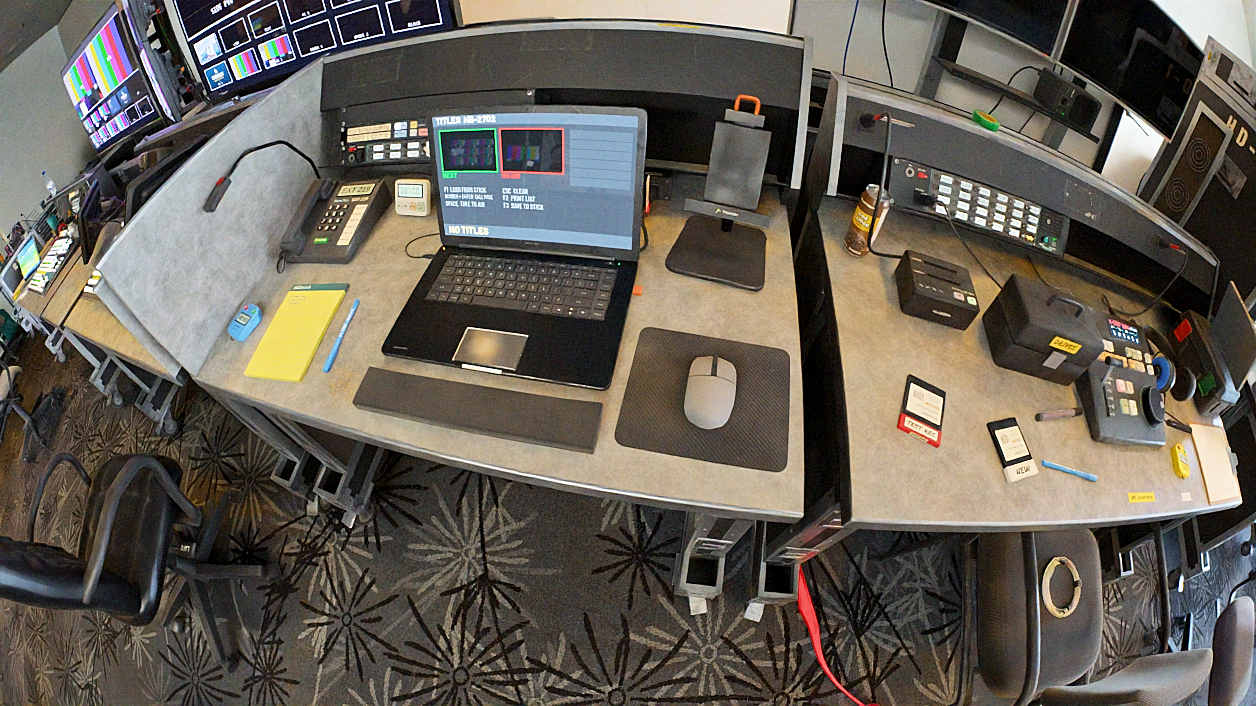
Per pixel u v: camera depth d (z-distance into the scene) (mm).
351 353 646
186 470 1256
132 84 1004
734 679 965
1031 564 508
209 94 1084
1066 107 736
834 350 657
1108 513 434
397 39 745
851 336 651
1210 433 459
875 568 1109
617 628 1057
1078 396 567
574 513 1245
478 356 622
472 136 641
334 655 958
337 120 888
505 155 654
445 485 1290
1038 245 677
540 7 2172
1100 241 732
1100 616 532
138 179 485
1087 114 714
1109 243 722
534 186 678
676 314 678
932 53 906
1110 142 918
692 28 670
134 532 639
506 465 542
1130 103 597
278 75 1053
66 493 1072
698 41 679
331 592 1070
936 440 533
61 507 1018
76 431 1297
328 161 900
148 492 707
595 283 699
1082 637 517
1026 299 543
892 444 544
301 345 648
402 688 929
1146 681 245
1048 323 514
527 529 1217
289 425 830
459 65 750
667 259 732
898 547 1137
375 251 788
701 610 1001
